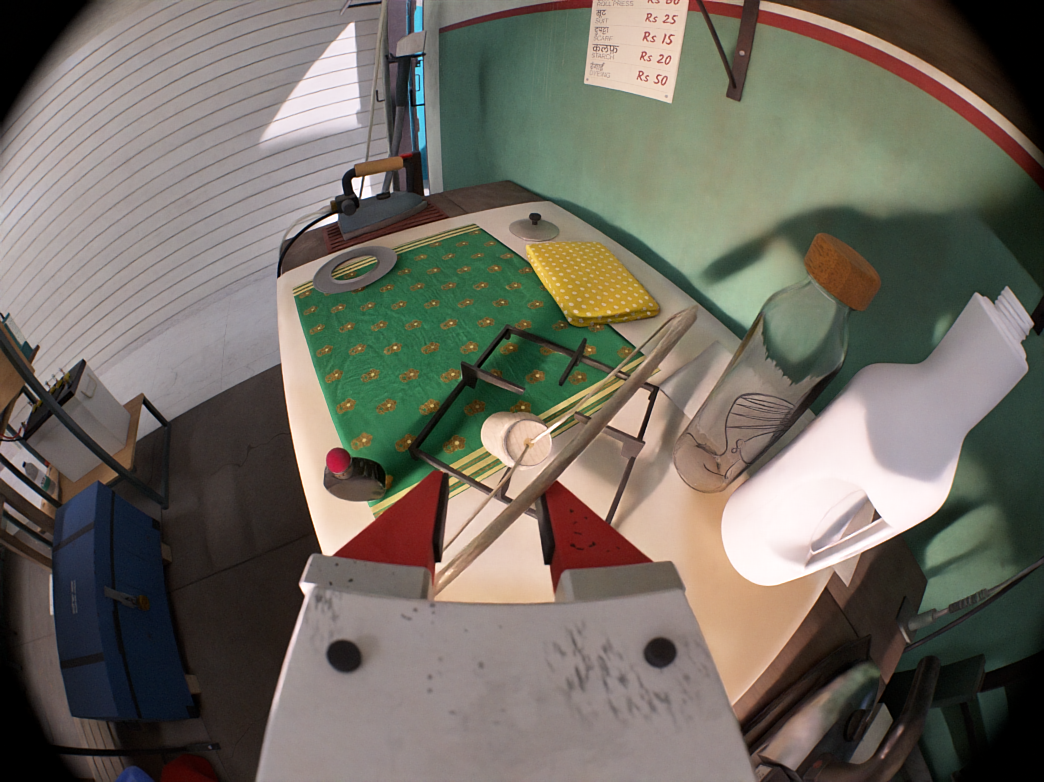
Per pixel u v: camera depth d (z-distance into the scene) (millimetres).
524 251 567
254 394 1375
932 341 222
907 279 232
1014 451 111
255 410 1323
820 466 167
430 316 453
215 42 666
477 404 371
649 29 336
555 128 659
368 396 369
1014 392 110
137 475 1019
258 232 1728
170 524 932
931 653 195
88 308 1059
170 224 1259
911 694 77
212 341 1587
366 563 75
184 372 1432
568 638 53
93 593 362
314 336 424
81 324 1058
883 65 109
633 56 397
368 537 86
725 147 381
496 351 418
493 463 330
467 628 53
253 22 716
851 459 141
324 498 295
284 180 1602
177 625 695
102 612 357
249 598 850
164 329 1635
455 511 300
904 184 181
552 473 104
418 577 74
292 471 1170
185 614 735
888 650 194
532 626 55
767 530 218
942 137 99
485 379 338
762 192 371
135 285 1292
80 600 321
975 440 176
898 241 224
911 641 184
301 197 1755
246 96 1058
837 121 216
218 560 903
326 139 1571
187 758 324
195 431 1219
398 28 1170
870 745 145
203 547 917
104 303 1154
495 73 709
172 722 426
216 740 465
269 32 829
